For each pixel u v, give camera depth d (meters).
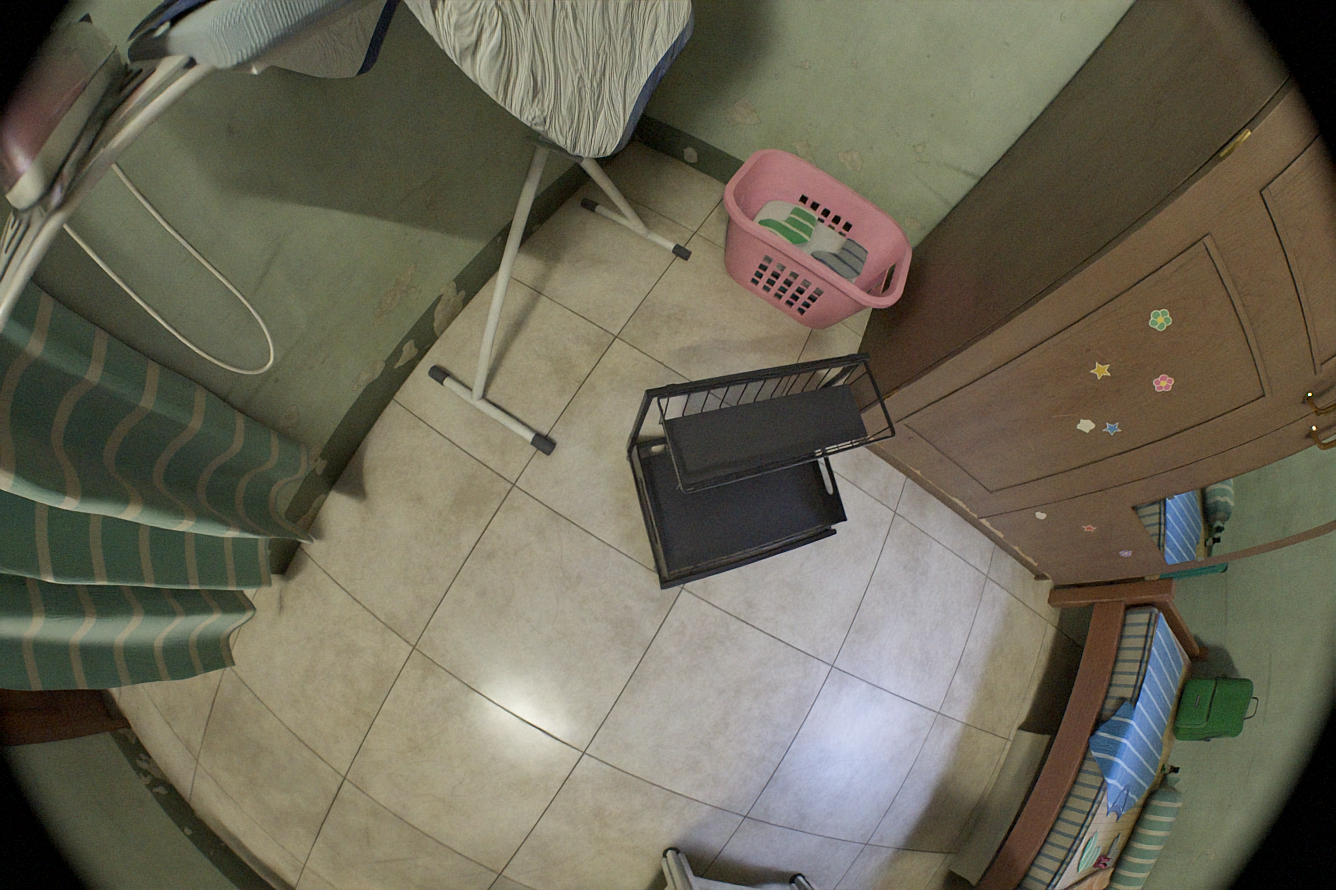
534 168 0.568
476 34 0.130
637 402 0.943
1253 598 0.404
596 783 0.701
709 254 1.092
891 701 0.833
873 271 1.011
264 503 0.548
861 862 0.689
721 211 1.148
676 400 0.959
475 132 0.613
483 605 0.775
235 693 0.585
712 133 1.047
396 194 0.548
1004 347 0.504
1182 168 0.159
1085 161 0.348
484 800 0.650
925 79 0.618
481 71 0.150
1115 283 0.308
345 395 0.697
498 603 0.781
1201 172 0.131
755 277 1.004
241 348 0.415
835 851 0.698
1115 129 0.274
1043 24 0.341
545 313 0.969
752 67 0.812
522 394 0.907
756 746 0.768
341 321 0.593
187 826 0.329
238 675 0.603
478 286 0.948
